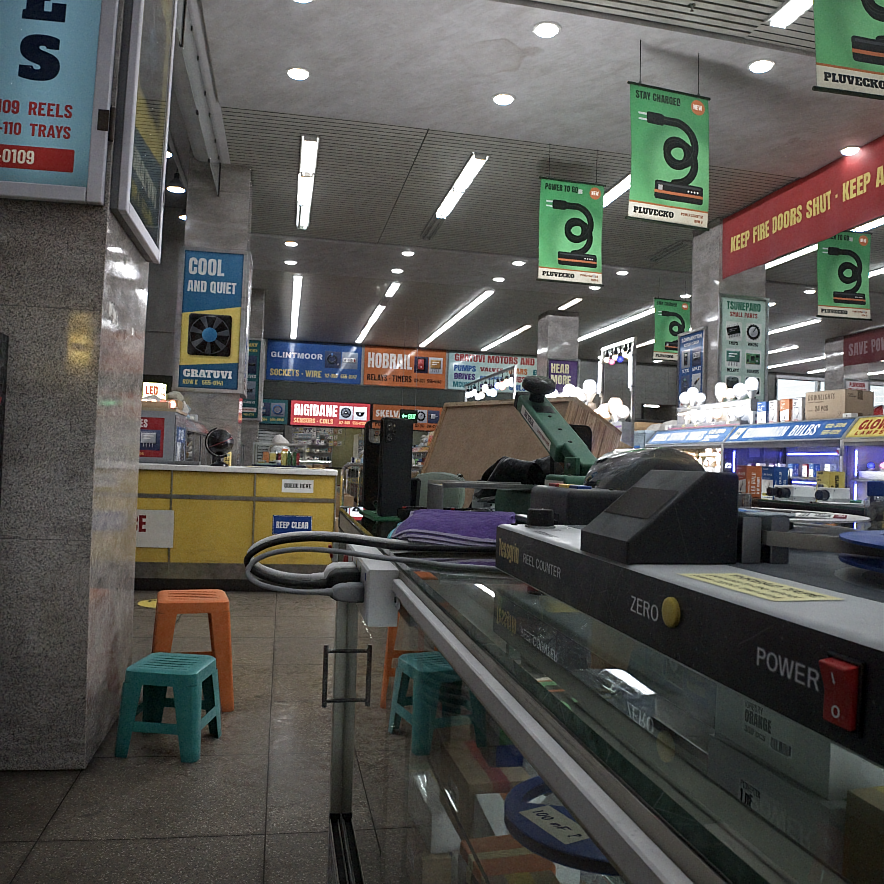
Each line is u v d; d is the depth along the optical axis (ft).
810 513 1.947
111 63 8.138
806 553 1.596
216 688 9.279
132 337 9.935
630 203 21.859
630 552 1.332
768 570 1.300
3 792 7.437
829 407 16.356
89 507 8.182
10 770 7.971
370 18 21.551
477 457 11.243
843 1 14.144
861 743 0.767
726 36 21.884
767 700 0.925
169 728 8.523
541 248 29.772
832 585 1.141
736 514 1.374
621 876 0.817
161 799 7.518
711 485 1.364
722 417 20.822
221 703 10.243
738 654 0.991
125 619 10.157
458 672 1.601
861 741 0.767
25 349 8.082
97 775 7.994
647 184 21.947
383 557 2.419
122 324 9.294
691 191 22.385
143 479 18.912
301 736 9.467
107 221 8.275
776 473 9.947
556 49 22.864
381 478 4.144
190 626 15.267
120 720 8.554
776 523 1.404
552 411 3.801
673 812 0.730
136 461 10.571
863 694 0.768
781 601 0.992
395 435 4.214
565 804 0.986
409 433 4.312
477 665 1.402
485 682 1.299
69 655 8.110
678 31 21.581
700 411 21.553
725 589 1.082
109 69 8.126
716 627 1.045
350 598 2.487
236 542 19.322
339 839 4.762
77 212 8.209
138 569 18.838
